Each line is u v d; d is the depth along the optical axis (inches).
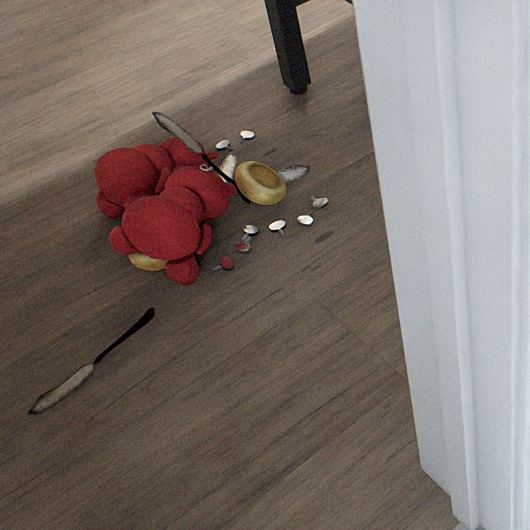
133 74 56.73
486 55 16.84
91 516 33.87
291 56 52.16
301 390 37.97
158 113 45.96
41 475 35.25
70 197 47.88
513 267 20.58
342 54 57.80
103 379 38.70
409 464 35.16
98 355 39.71
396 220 24.02
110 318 41.33
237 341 40.09
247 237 44.95
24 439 36.53
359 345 39.72
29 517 33.91
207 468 35.28
